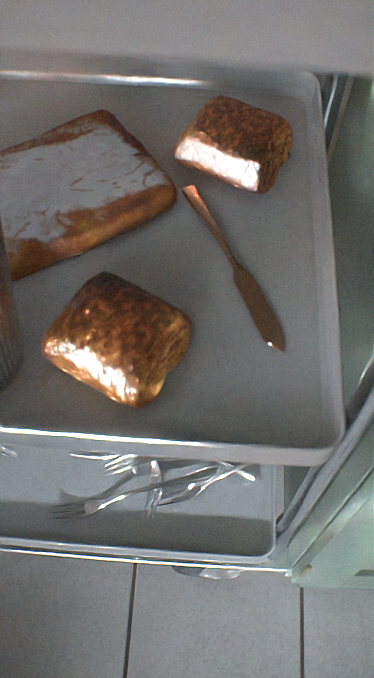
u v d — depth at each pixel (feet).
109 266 1.725
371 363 1.256
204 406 1.533
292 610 2.869
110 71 2.076
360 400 1.344
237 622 2.837
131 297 1.525
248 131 1.812
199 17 0.557
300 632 2.828
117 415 1.514
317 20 0.552
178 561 2.542
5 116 2.004
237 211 1.835
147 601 2.871
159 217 1.814
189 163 1.852
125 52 0.594
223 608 2.866
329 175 2.536
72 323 1.484
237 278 1.710
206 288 1.700
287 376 1.579
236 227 1.805
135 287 1.557
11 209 1.711
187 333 1.552
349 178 2.188
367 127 1.975
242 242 1.780
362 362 1.883
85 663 2.729
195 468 2.513
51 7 0.555
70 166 1.794
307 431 1.509
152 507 2.430
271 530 2.358
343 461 1.605
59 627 2.799
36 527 2.375
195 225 1.804
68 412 1.513
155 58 0.602
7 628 2.787
